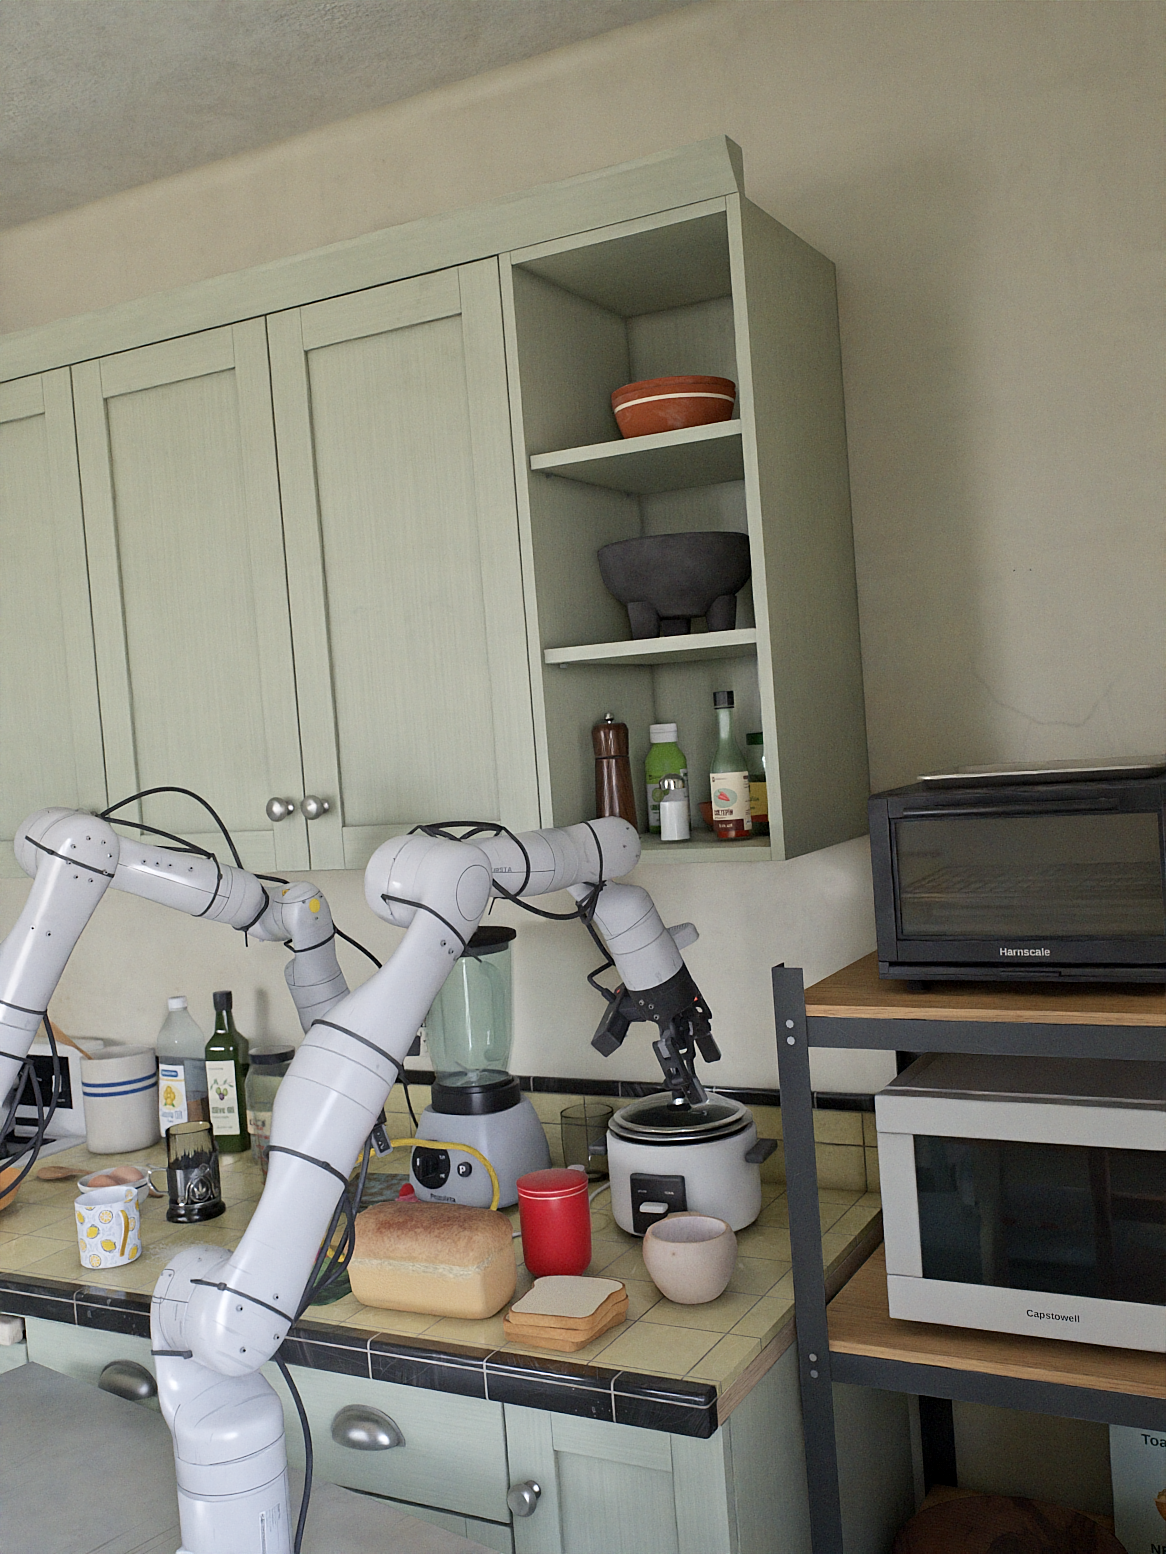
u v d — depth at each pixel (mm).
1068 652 1858
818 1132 2046
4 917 2817
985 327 1879
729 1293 1694
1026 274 1851
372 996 1326
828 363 1917
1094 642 1842
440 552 1899
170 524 2114
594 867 1626
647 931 1696
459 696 1900
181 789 1811
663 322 2065
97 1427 1681
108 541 2162
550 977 2250
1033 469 1863
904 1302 1573
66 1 1881
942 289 1902
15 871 2303
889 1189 1573
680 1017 1746
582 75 2123
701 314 2038
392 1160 2336
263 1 1917
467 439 1868
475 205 1796
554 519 1878
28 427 2235
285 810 2007
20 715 2286
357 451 1950
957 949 1544
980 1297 1534
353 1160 1299
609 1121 1936
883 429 1950
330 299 1945
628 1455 1523
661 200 1704
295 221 2382
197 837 2119
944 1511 1747
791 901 2056
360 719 1978
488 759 1886
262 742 2061
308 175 2364
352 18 1979
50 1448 1638
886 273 1935
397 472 1922
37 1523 1478
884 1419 1911
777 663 1703
